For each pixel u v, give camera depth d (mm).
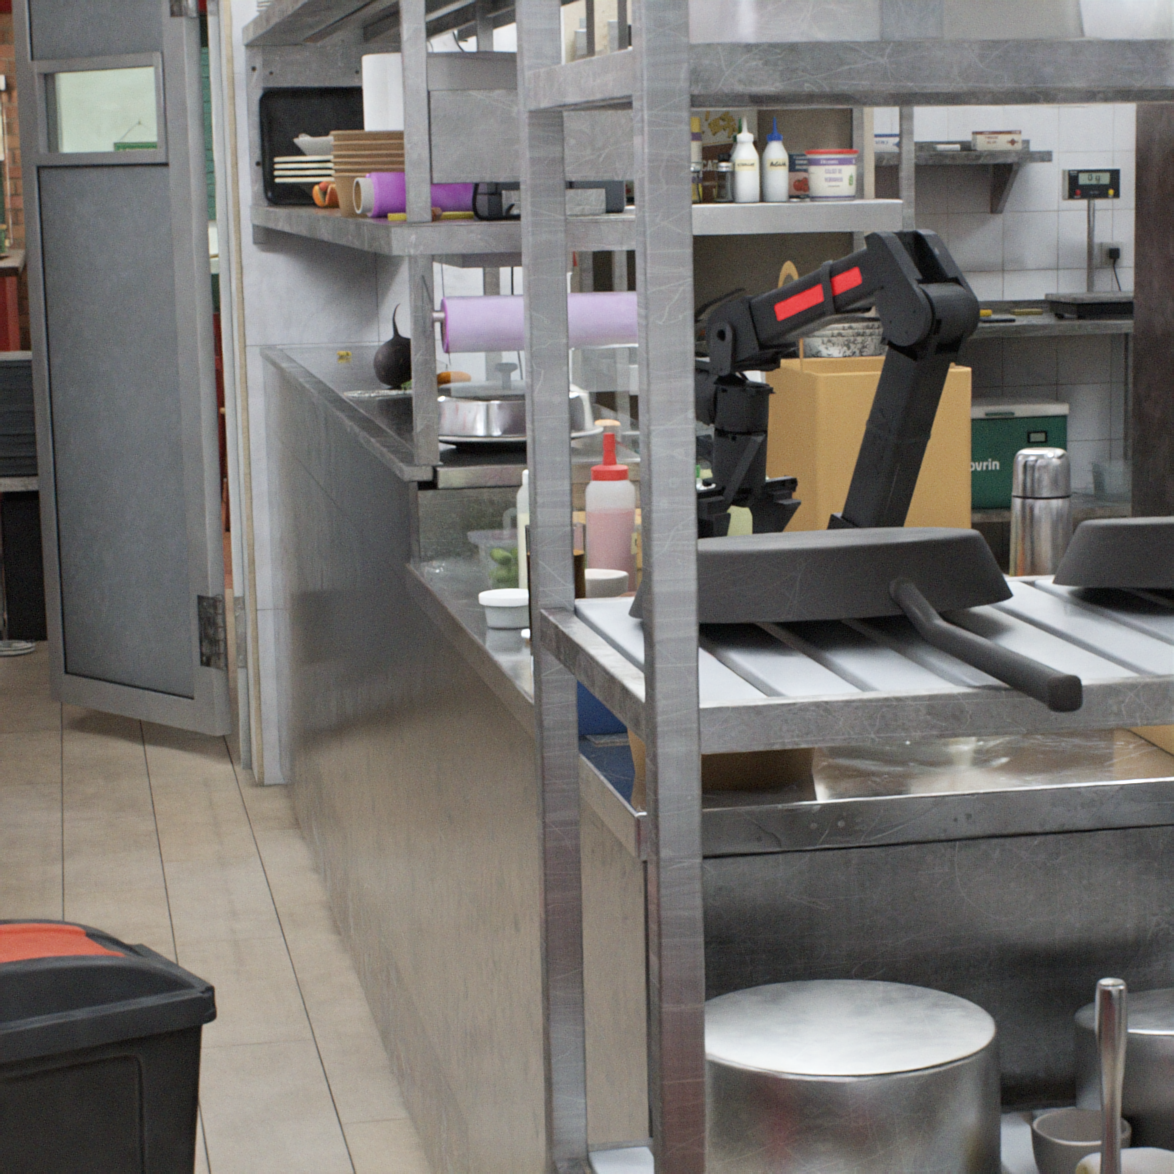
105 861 5726
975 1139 1964
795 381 3566
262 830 5971
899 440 2738
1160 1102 2075
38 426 6947
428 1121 3809
